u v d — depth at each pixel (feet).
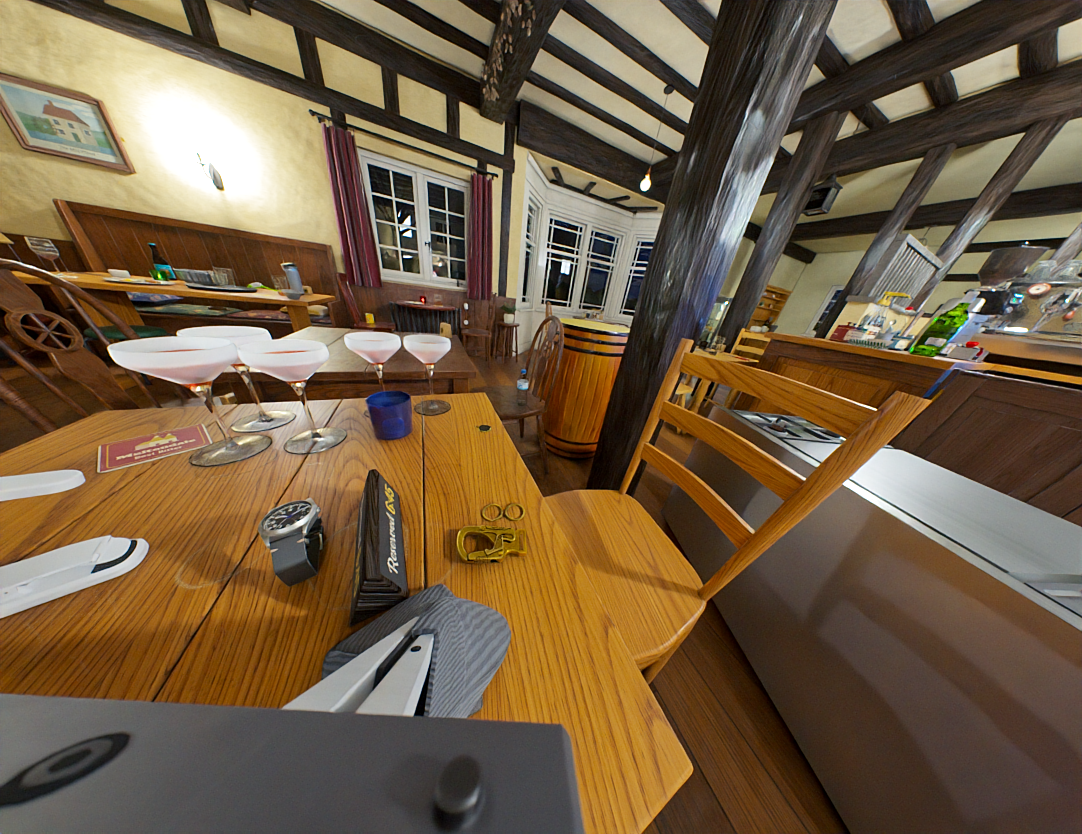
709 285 2.454
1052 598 1.239
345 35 6.842
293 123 7.188
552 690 0.641
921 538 1.566
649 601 1.707
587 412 4.750
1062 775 1.121
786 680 2.211
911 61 5.405
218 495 1.021
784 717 2.199
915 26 5.171
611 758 0.557
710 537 3.191
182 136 6.583
